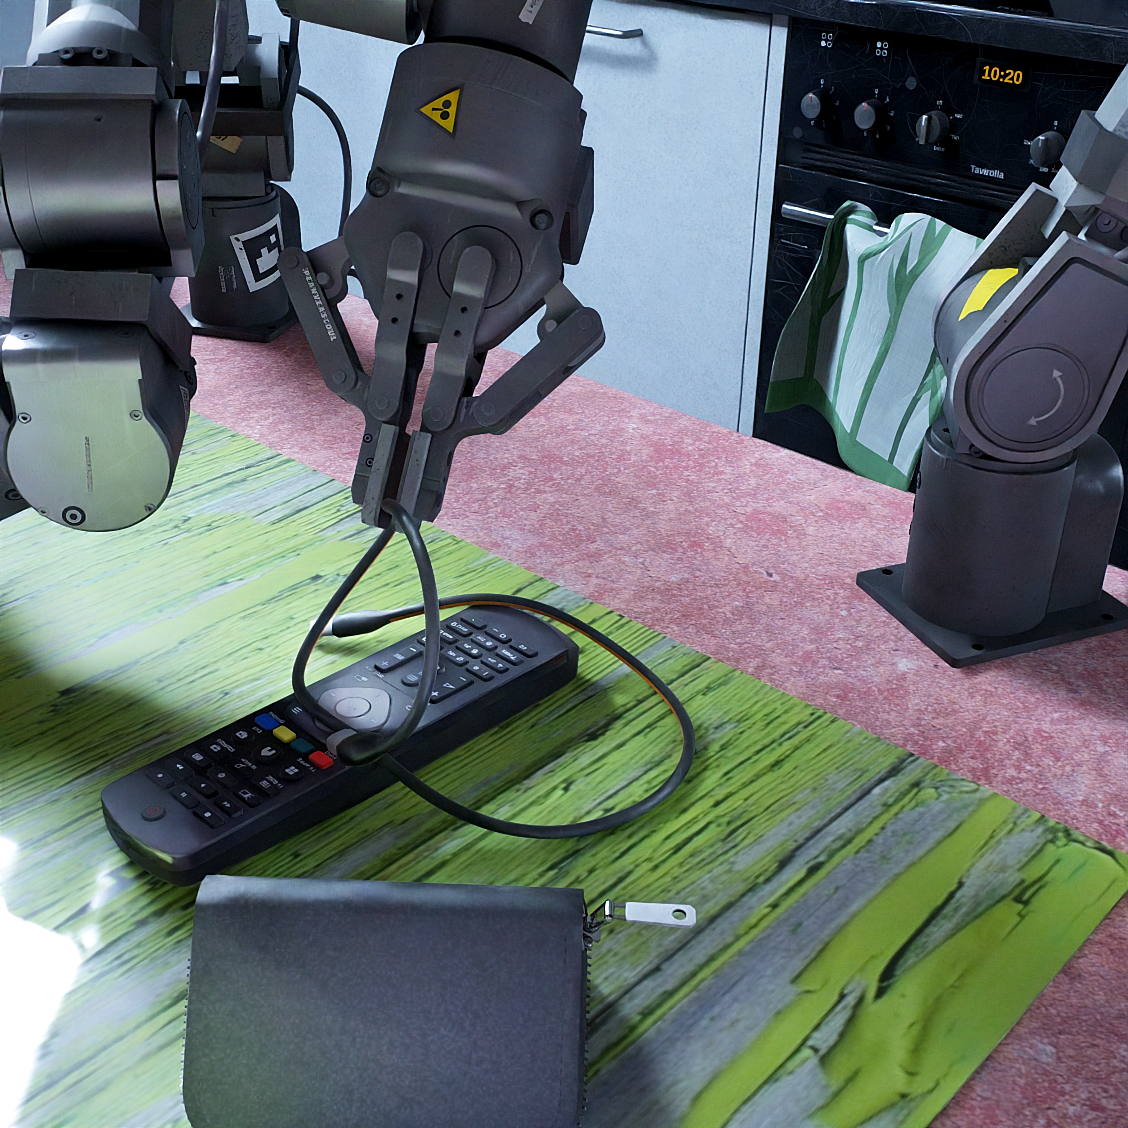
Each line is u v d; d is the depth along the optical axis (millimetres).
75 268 563
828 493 768
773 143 1934
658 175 2086
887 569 687
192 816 492
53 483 524
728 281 2069
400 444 547
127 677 603
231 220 920
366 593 666
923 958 471
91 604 654
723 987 458
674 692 601
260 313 956
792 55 1870
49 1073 424
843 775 554
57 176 519
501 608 613
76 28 539
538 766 556
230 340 948
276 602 658
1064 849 519
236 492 753
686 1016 448
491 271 533
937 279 1756
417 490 538
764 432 2123
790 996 456
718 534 726
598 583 682
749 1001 453
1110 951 478
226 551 698
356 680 564
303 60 2518
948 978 463
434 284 541
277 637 632
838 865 509
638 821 528
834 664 625
